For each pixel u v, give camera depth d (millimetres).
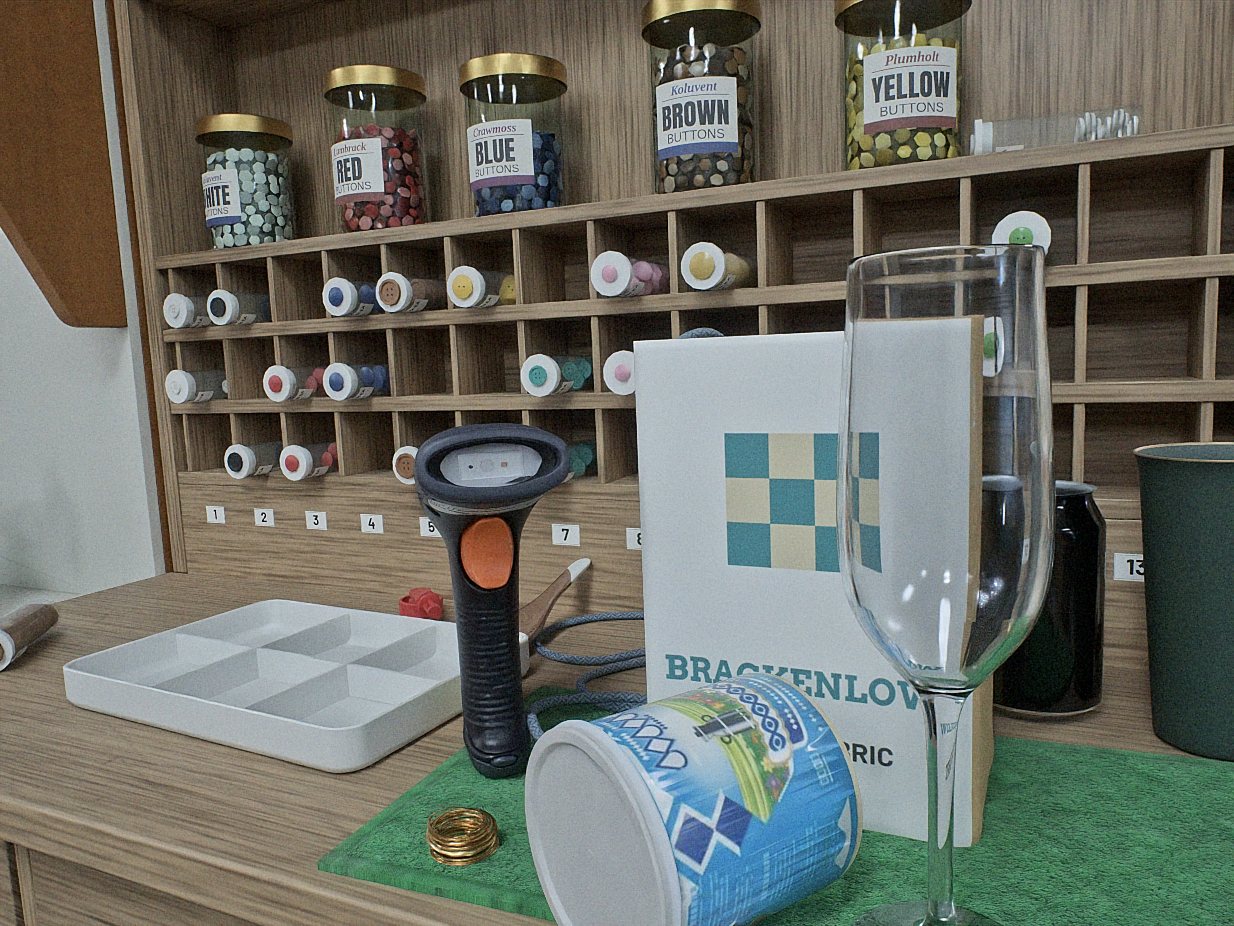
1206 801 370
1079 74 604
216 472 853
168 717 489
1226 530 392
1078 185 515
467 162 820
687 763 271
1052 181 567
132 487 882
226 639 640
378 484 765
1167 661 422
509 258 762
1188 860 330
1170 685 422
